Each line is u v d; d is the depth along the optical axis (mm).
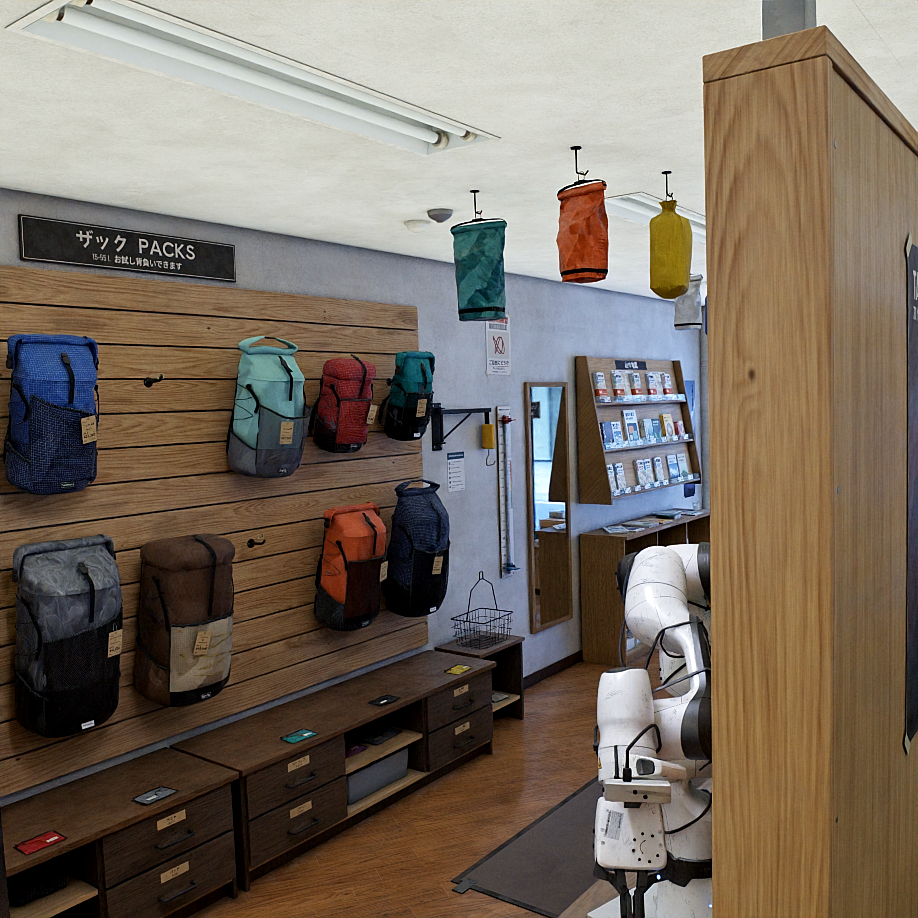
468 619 5035
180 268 3477
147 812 2884
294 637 3968
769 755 807
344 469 4203
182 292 3477
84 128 2356
